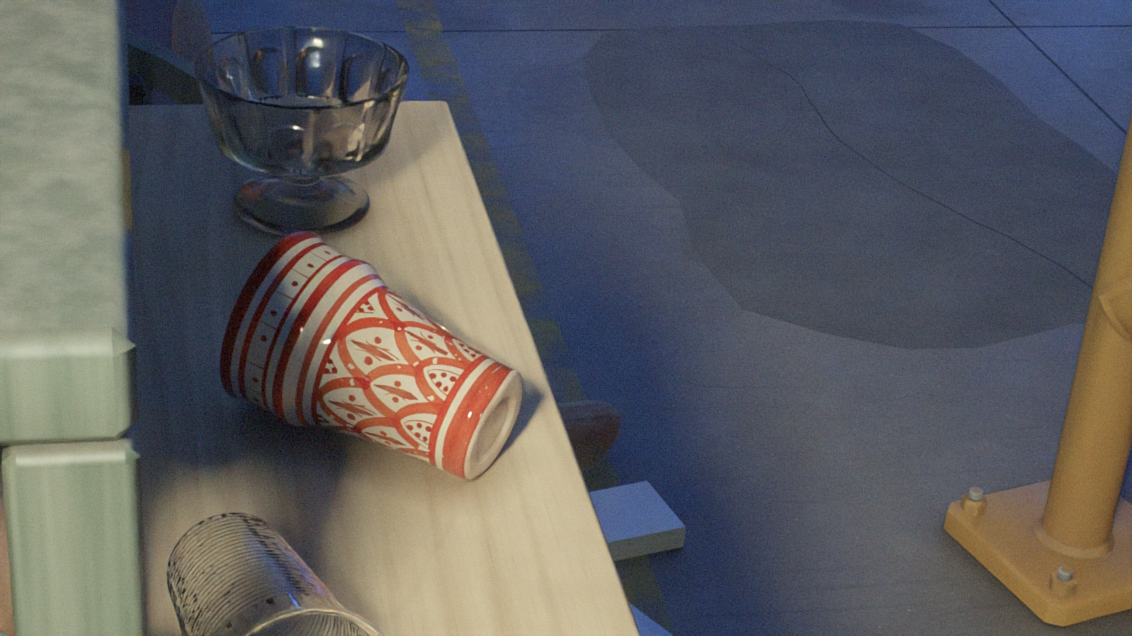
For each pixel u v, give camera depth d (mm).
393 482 878
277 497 862
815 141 3491
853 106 3635
